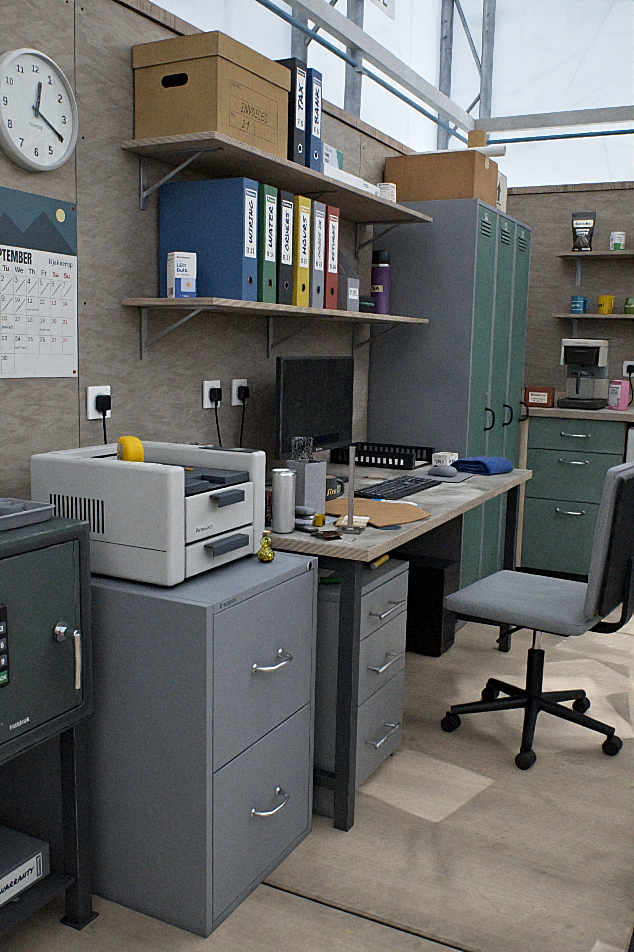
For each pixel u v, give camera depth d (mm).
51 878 1793
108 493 1814
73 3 2061
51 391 2119
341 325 3507
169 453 2131
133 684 1789
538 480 4418
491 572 4152
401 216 3353
